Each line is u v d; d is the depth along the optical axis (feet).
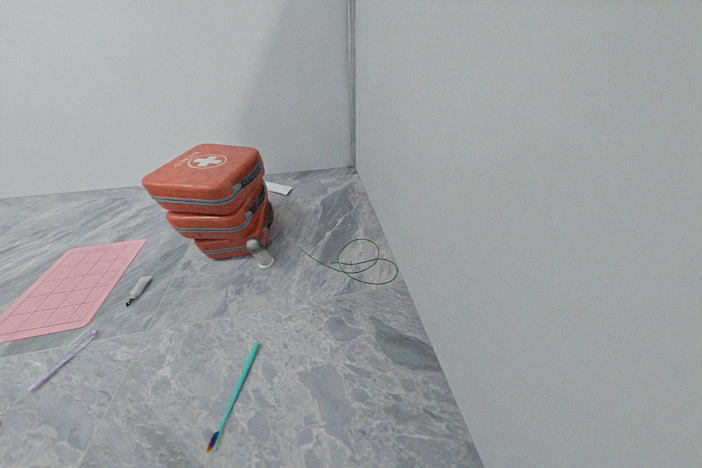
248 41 1.940
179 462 0.999
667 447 0.381
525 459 0.726
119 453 1.019
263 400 1.168
